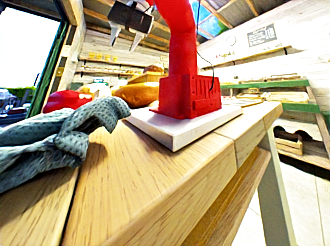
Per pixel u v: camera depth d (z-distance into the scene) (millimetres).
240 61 2328
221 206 167
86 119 98
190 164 87
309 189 851
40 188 69
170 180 72
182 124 136
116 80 2730
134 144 123
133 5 314
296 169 1058
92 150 113
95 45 2589
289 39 1747
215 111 206
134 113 216
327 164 932
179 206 67
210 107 201
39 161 70
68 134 80
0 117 3179
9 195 65
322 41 1473
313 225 632
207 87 207
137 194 63
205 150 106
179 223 65
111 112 118
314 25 1554
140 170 82
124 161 93
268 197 313
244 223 653
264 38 2026
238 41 2435
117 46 2914
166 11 204
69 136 80
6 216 54
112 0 2000
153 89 395
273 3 2051
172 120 156
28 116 1355
